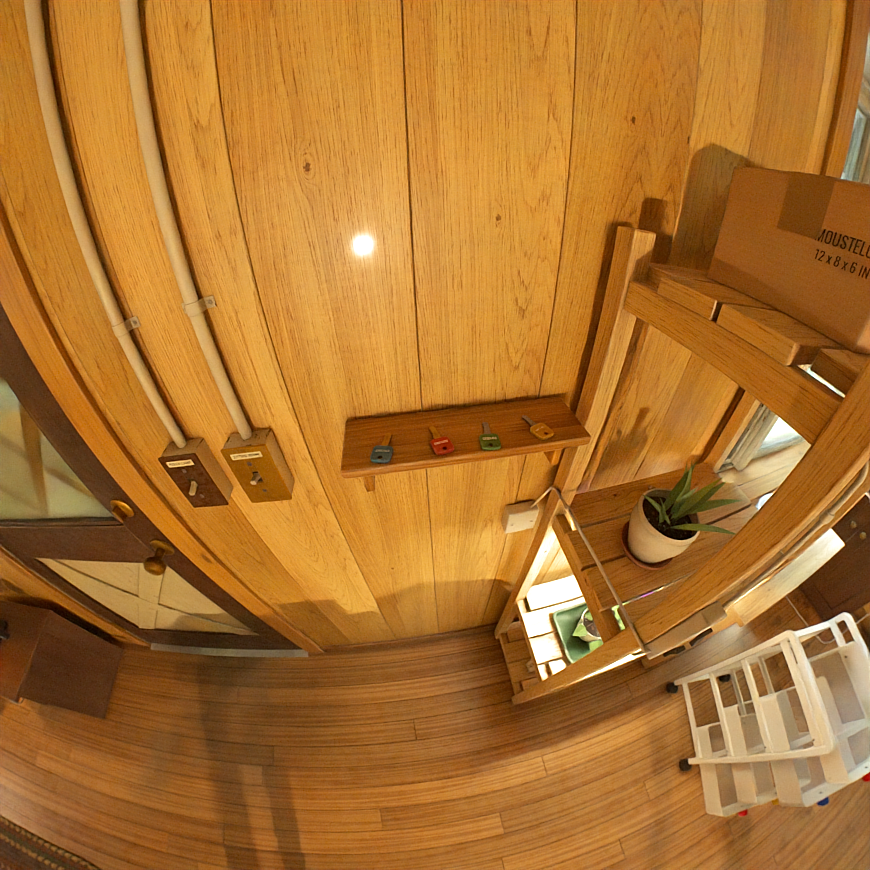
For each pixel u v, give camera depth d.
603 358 0.394
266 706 0.969
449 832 0.640
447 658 1.176
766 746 0.432
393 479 0.550
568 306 0.397
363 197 0.281
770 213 0.193
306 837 0.593
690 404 0.569
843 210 0.123
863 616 0.831
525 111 0.241
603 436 0.576
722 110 0.225
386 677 1.111
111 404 0.355
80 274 0.240
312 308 0.347
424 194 0.289
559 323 0.412
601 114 0.243
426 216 0.304
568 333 0.424
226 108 0.192
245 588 0.719
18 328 0.231
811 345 0.151
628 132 0.255
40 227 0.188
